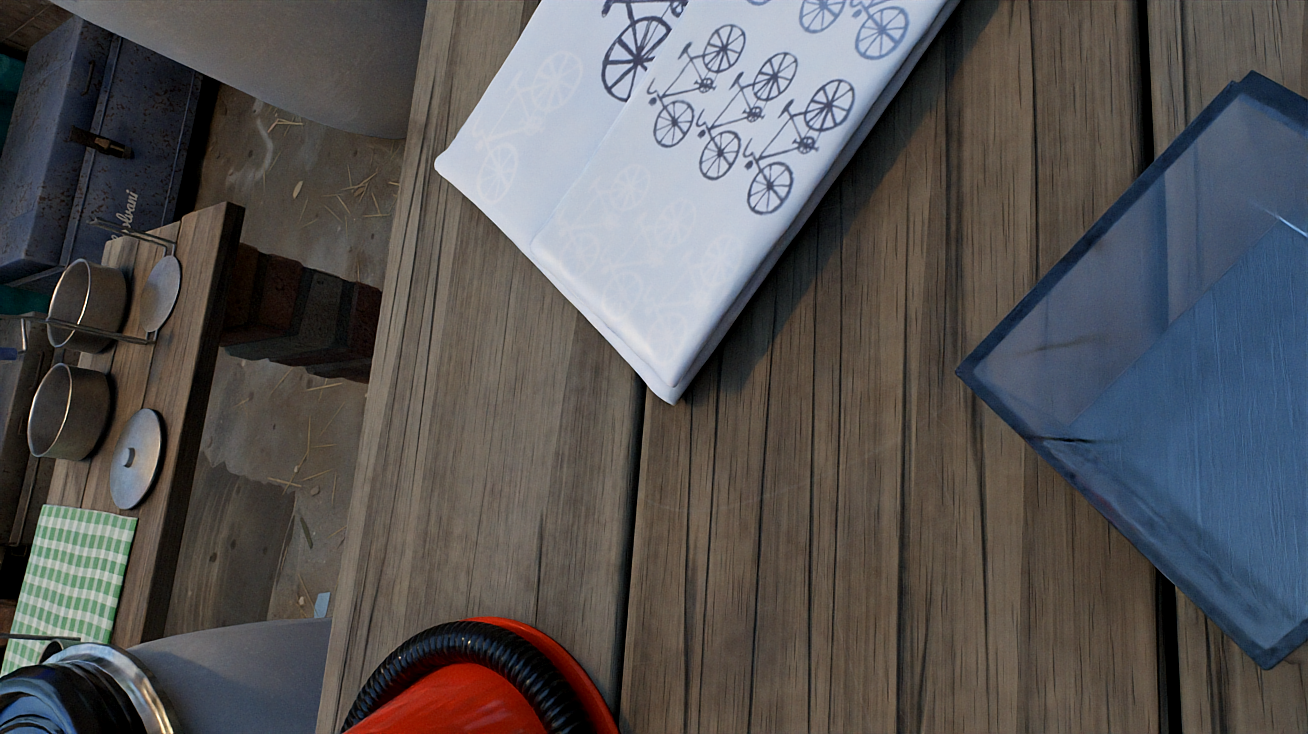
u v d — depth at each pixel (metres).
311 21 1.925
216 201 2.898
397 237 0.477
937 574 0.271
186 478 1.144
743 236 0.319
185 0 1.787
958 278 0.289
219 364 2.645
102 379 1.281
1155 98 0.266
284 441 2.349
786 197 0.313
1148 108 0.276
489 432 0.401
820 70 0.320
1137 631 0.237
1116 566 0.244
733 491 0.320
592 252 0.366
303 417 2.321
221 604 2.342
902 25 0.303
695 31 0.361
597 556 0.349
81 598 1.195
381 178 2.359
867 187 0.316
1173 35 0.266
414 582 0.408
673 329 0.330
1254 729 0.218
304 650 0.786
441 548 0.403
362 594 0.428
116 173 2.767
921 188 0.304
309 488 2.235
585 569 0.351
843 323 0.309
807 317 0.318
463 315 0.430
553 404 0.382
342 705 0.418
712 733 0.304
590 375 0.373
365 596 0.426
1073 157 0.276
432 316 0.444
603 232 0.366
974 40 0.304
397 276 0.469
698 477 0.330
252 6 1.848
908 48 0.302
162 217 2.861
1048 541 0.255
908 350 0.293
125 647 1.102
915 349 0.292
